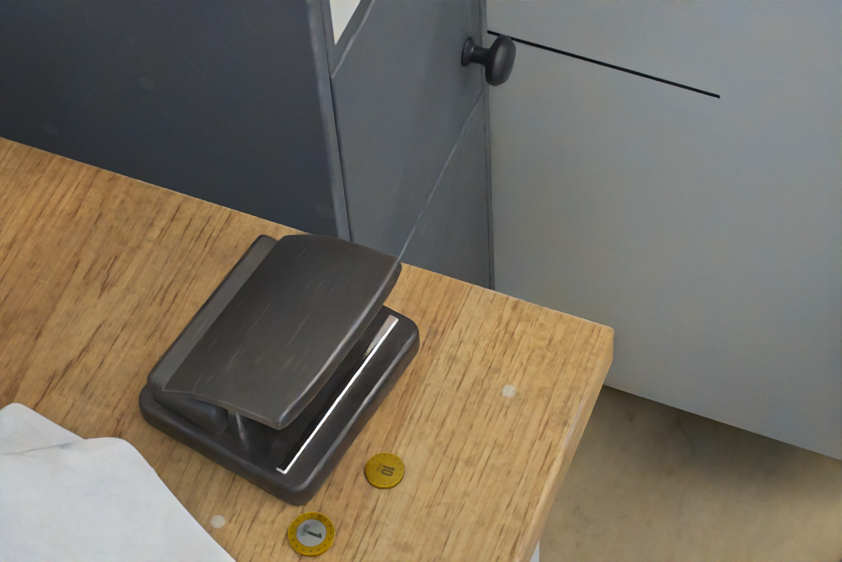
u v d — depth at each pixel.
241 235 1.055
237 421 0.957
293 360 0.925
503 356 1.005
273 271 0.978
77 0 1.076
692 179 1.520
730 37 1.377
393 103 1.186
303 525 0.952
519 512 0.954
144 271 1.044
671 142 1.494
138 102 1.134
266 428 0.968
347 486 0.966
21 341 1.022
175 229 1.059
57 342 1.021
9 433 0.971
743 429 1.849
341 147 1.117
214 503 0.963
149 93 1.122
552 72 1.484
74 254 1.052
